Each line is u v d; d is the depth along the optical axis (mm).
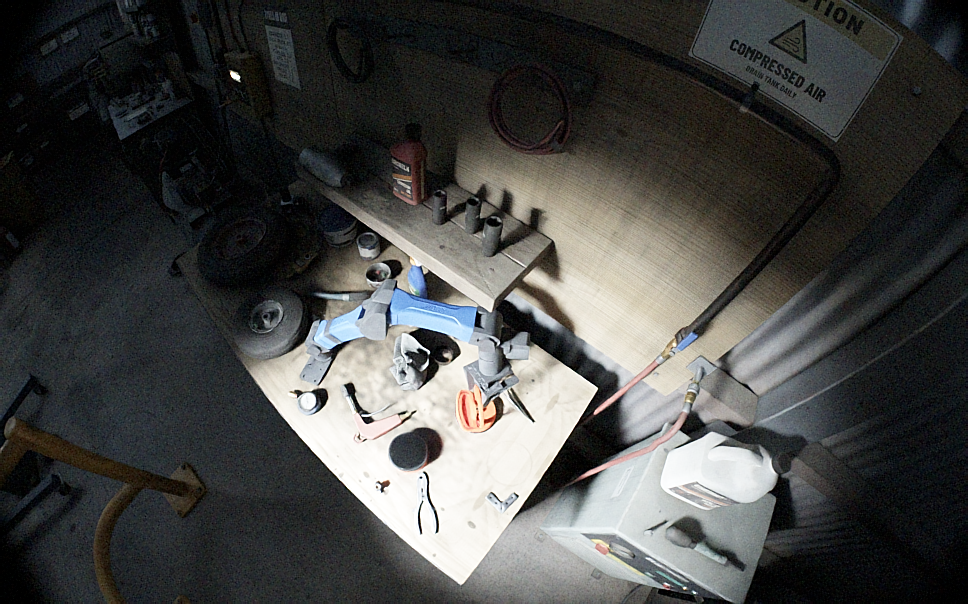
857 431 617
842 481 655
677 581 760
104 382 1473
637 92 456
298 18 753
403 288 1153
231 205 1732
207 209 1597
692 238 557
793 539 1062
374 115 858
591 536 936
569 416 971
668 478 785
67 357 1470
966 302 262
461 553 728
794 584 1099
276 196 1350
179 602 942
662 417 1146
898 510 592
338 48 755
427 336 1062
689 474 704
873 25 193
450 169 827
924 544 509
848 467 680
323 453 816
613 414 1316
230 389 1663
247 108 1155
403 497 788
